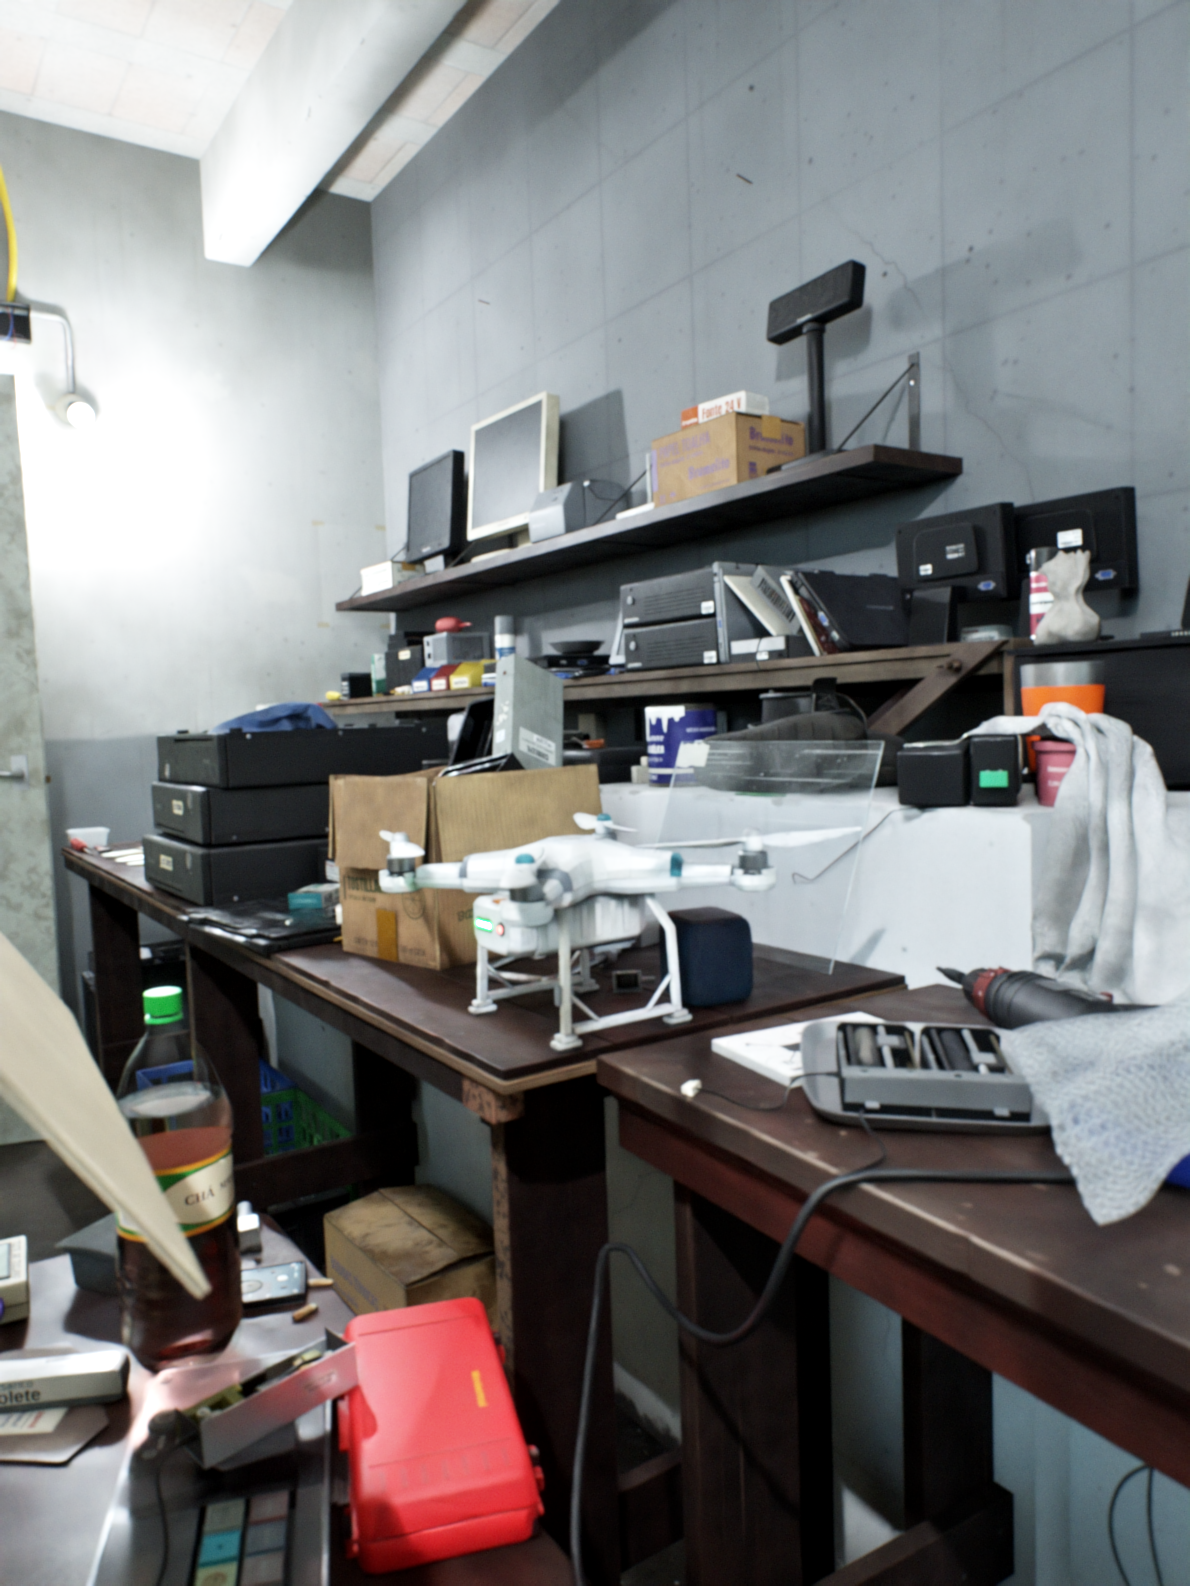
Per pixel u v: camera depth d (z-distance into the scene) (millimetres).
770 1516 1005
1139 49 1552
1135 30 1555
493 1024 1064
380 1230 2013
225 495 3498
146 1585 691
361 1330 928
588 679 2286
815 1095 822
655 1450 1663
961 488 1847
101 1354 941
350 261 3700
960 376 1834
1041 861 1087
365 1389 846
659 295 2478
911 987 1211
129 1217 364
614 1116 1724
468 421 3261
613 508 2580
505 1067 930
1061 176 1662
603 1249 952
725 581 1950
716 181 2296
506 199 2997
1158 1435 543
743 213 2236
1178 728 1244
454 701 2816
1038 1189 670
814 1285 1278
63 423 3230
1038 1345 602
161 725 3415
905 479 1869
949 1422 1124
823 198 2056
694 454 2109
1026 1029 921
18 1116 2999
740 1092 860
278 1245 1198
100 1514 793
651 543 2463
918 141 1872
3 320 3131
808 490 1933
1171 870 983
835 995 1144
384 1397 835
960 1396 1131
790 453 2094
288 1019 3068
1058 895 1078
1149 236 1558
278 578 3603
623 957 1341
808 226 2092
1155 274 1555
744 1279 978
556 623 2931
